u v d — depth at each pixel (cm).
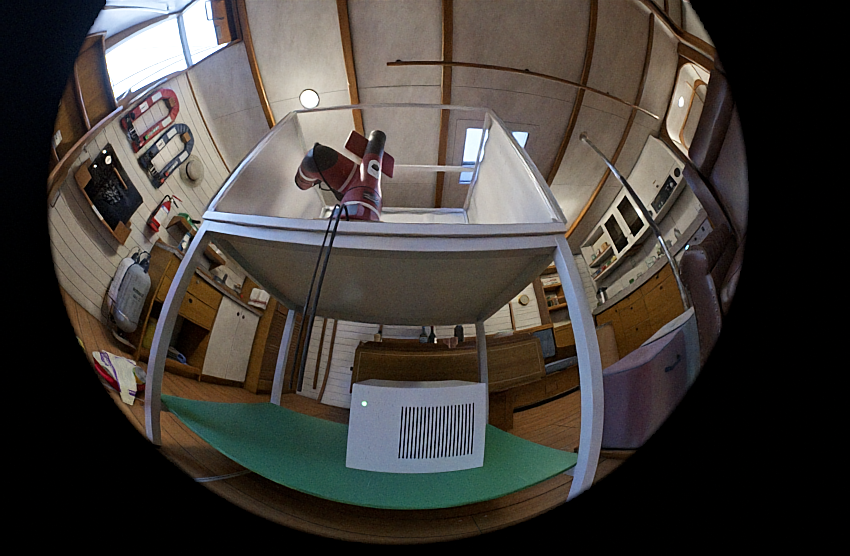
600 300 180.9
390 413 36.4
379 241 49.3
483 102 136.9
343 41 109.9
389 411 36.9
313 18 99.1
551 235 47.7
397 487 14.3
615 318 138.9
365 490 12.2
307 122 155.1
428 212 167.8
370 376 92.7
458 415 34.6
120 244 54.8
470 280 67.4
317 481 12.4
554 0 72.6
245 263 70.2
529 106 133.4
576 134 141.6
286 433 34.1
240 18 87.3
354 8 96.1
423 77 128.6
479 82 126.9
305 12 95.3
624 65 84.4
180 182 121.2
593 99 115.9
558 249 44.8
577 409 57.3
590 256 243.6
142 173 79.4
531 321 223.3
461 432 30.4
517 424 75.8
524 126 145.0
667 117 90.9
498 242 47.7
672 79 61.2
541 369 80.8
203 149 146.7
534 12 83.9
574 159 159.5
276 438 27.8
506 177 94.8
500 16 92.0
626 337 108.2
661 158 102.1
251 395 101.2
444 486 13.5
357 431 31.8
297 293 91.2
